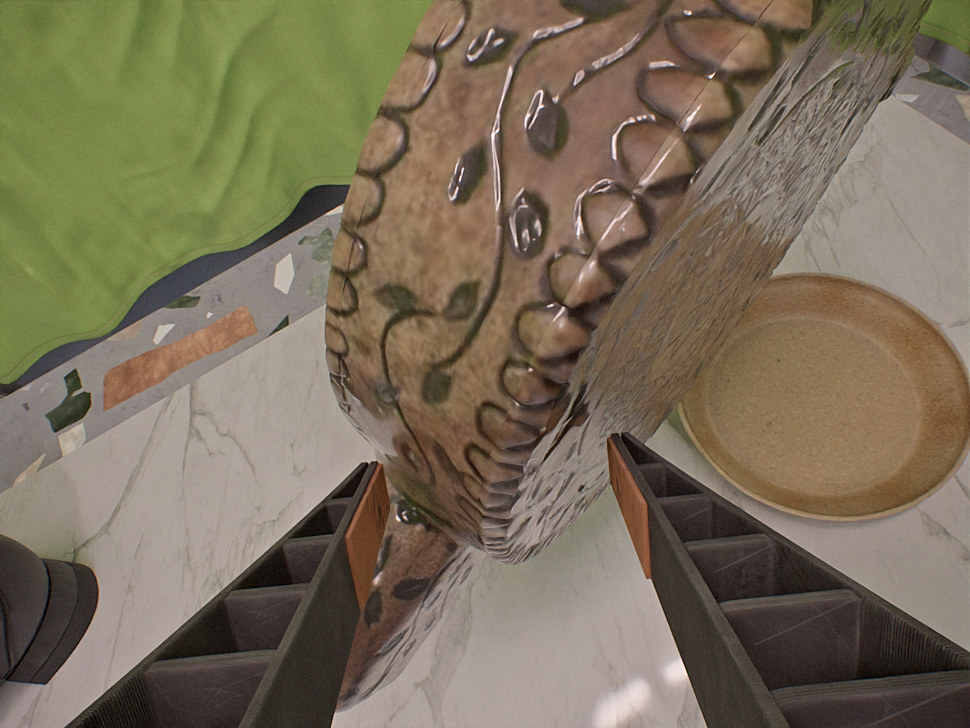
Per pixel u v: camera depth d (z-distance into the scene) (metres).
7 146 0.395
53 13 0.345
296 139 0.490
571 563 0.348
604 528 0.353
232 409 0.443
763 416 0.359
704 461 0.359
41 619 0.361
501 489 0.113
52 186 0.425
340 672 0.102
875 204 0.413
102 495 0.432
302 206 0.791
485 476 0.112
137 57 0.382
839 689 0.065
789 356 0.373
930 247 0.391
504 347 0.098
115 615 0.389
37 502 0.441
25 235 0.426
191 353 0.477
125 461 0.442
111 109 0.397
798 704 0.064
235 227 0.500
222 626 0.096
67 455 0.455
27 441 0.470
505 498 0.116
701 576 0.087
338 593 0.105
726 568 0.095
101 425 0.462
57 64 0.368
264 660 0.081
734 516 0.103
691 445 0.364
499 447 0.105
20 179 0.411
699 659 0.086
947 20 0.454
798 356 0.371
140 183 0.451
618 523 0.353
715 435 0.358
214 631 0.095
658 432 0.372
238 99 0.446
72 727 0.073
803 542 0.329
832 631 0.080
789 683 0.083
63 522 0.429
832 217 0.415
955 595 0.304
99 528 0.421
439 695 0.331
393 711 0.332
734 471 0.340
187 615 0.380
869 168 0.427
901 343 0.356
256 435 0.429
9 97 0.377
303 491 0.402
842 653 0.081
